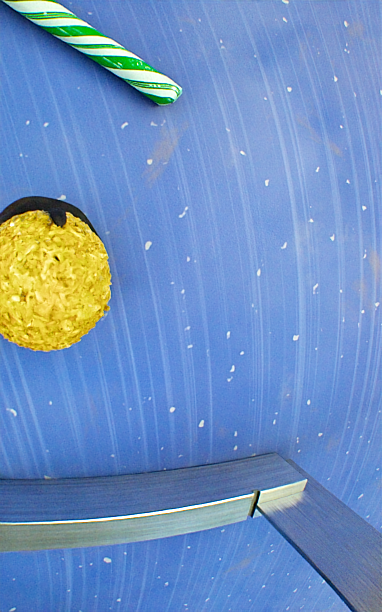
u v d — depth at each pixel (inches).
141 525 6.38
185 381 7.52
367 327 9.24
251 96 6.73
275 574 10.74
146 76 5.55
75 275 4.78
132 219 6.45
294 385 8.66
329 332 8.72
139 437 7.42
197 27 6.03
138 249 6.60
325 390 9.13
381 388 10.13
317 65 7.11
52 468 6.86
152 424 7.46
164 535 6.66
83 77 5.58
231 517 7.20
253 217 7.30
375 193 8.43
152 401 7.34
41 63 5.26
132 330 6.88
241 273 7.46
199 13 5.97
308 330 8.44
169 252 6.82
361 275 8.75
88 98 5.70
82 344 6.59
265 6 6.38
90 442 7.04
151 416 7.41
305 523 6.75
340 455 10.13
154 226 6.62
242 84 6.61
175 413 7.60
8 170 5.51
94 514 6.13
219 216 7.03
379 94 7.92
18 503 5.94
